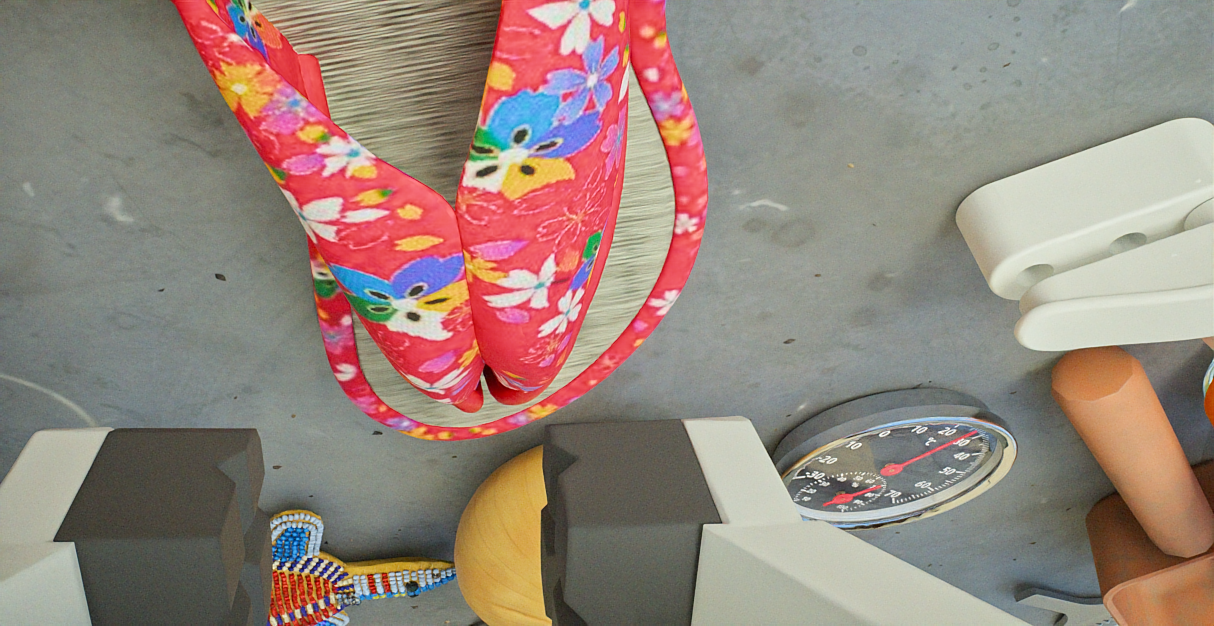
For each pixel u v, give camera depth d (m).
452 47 0.190
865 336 0.317
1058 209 0.257
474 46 0.191
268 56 0.174
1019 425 0.374
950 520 0.428
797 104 0.242
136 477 0.075
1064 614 0.540
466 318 0.193
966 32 0.232
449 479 0.347
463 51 0.191
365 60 0.190
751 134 0.247
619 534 0.073
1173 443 0.346
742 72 0.232
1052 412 0.370
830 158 0.257
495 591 0.306
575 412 0.327
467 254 0.180
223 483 0.075
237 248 0.252
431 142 0.209
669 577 0.075
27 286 0.251
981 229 0.265
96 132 0.219
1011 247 0.256
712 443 0.083
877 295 0.302
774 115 0.243
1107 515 0.419
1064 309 0.243
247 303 0.267
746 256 0.281
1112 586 0.395
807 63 0.233
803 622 0.068
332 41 0.184
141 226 0.242
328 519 0.357
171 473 0.075
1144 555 0.396
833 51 0.231
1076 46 0.239
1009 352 0.336
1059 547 0.468
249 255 0.254
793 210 0.269
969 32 0.232
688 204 0.232
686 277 0.252
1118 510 0.418
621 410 0.330
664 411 0.334
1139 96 0.255
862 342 0.320
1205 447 0.411
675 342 0.306
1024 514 0.434
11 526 0.068
